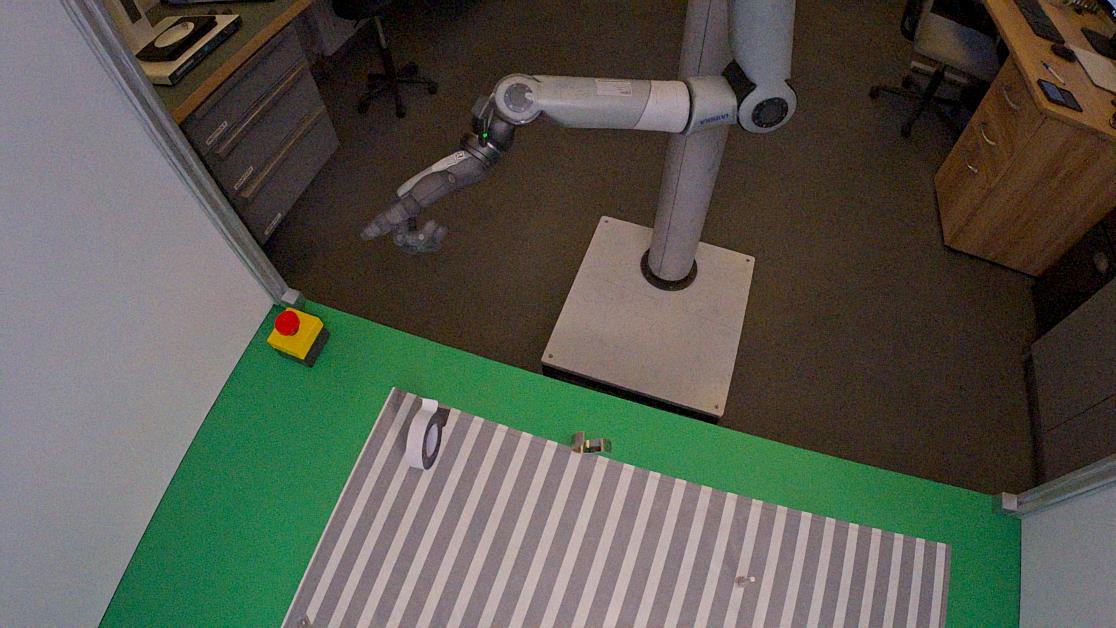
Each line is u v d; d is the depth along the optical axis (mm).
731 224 1931
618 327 1364
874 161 2126
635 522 682
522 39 2650
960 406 1510
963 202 1729
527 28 2714
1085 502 518
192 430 741
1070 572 502
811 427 1507
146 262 597
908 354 1622
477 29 2729
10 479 441
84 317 519
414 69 2462
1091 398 1168
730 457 726
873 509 671
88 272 513
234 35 1262
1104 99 1286
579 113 720
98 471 569
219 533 668
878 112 2322
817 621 596
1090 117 1220
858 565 630
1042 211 1516
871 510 670
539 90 698
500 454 737
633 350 1328
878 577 618
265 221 1572
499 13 2824
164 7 1460
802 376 1598
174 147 565
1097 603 440
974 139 1697
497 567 654
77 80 432
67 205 465
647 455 733
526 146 2176
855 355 1629
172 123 550
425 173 708
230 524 676
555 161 2123
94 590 570
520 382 797
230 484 709
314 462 731
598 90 714
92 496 562
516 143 2188
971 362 1593
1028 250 1671
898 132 2243
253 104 1375
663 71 2464
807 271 1812
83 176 475
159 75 1113
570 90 707
